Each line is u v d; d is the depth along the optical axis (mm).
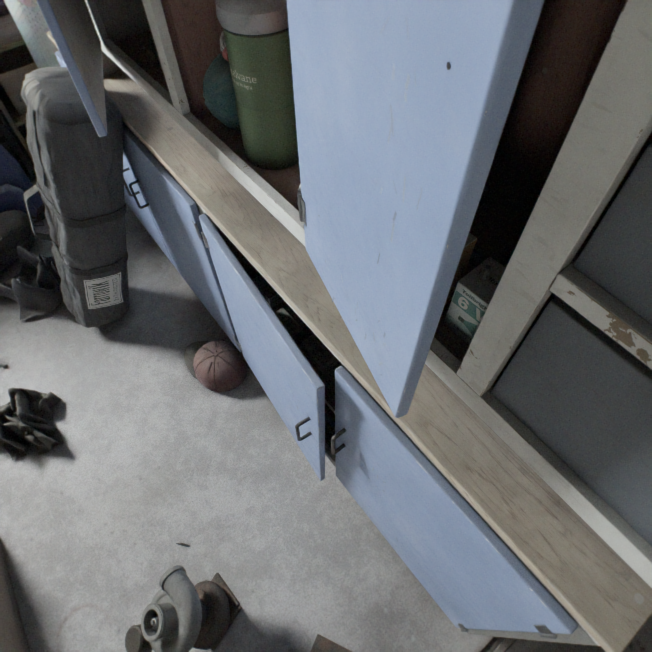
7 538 1322
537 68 668
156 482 1417
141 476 1428
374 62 301
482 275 563
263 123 755
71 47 760
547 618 593
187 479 1422
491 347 481
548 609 576
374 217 396
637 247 305
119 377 1627
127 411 1553
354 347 742
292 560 1291
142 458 1461
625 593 538
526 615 652
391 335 459
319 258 637
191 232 1149
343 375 772
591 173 290
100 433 1509
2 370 1647
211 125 924
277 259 850
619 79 246
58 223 1307
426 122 268
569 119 671
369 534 1327
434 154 272
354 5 298
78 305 1590
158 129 1094
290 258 851
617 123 260
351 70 338
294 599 1235
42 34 1548
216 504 1379
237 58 677
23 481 1419
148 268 1915
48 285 1744
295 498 1388
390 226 370
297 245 870
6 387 1607
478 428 662
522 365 477
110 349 1693
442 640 1175
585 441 457
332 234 536
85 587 1251
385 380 533
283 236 883
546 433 505
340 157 424
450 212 277
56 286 1754
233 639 1182
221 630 1059
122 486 1411
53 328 1749
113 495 1395
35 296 1697
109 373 1636
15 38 1838
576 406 441
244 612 1218
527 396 498
